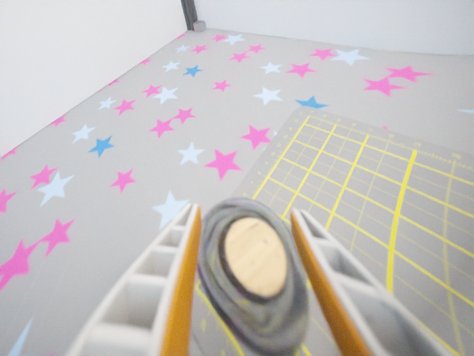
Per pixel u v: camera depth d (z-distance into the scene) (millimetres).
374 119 263
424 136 241
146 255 73
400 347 64
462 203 201
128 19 460
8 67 350
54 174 313
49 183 304
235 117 312
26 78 368
